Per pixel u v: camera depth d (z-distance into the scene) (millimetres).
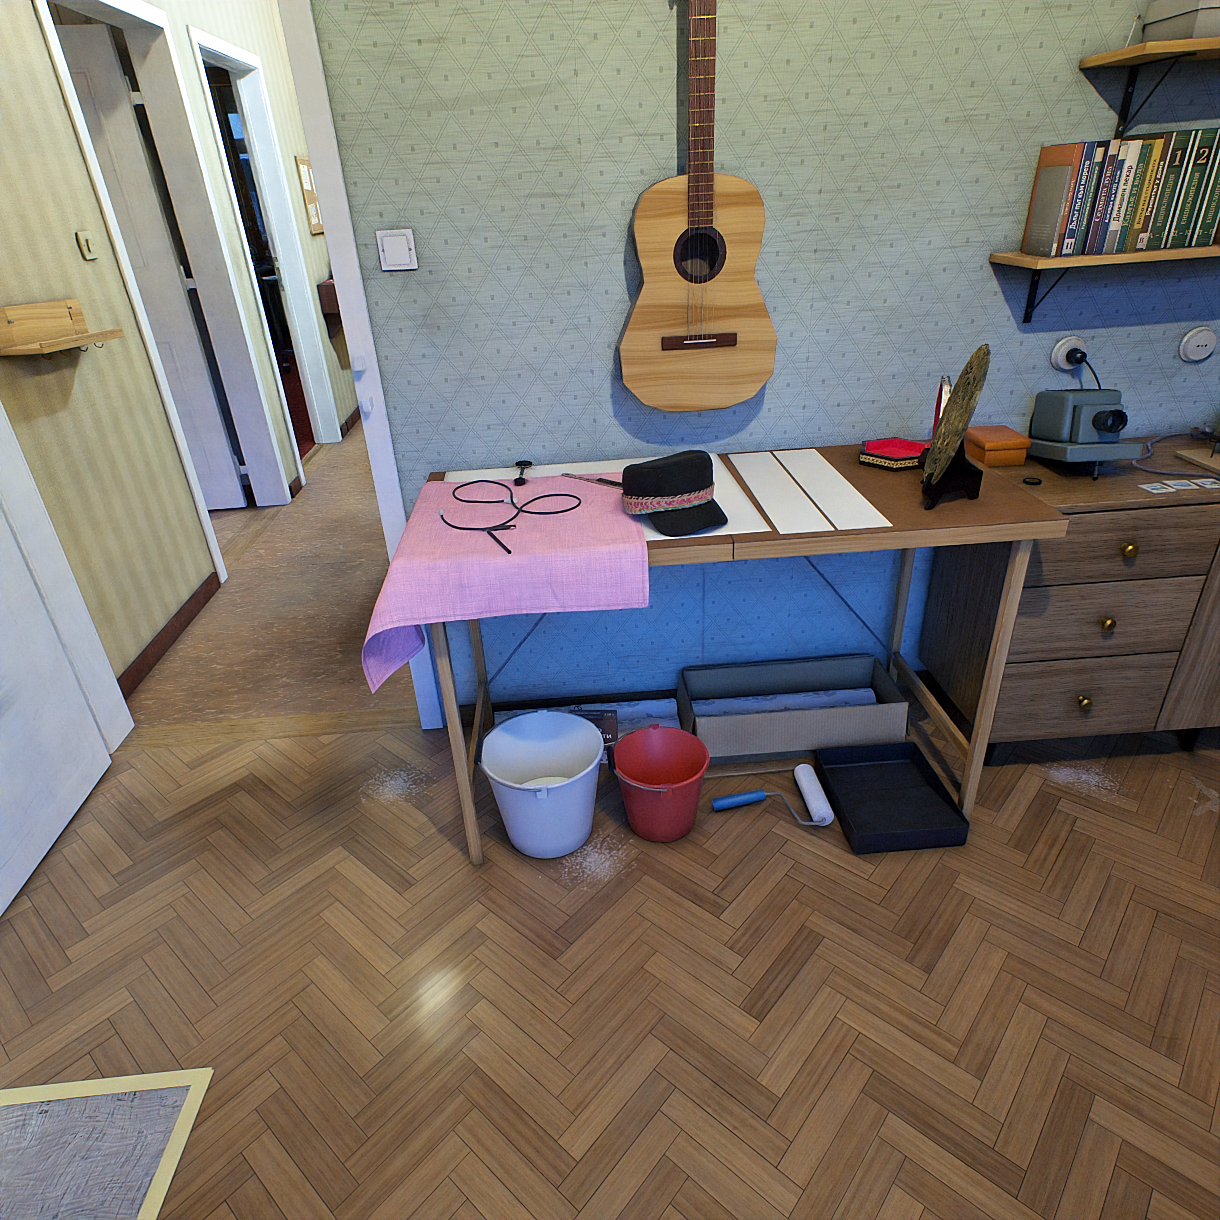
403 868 1901
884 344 1953
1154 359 2016
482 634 2263
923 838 1859
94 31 3239
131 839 2037
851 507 1642
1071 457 1787
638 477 1559
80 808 2153
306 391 5101
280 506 4205
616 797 2085
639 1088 1416
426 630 2245
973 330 1952
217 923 1786
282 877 1896
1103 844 1869
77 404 2500
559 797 1784
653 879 1834
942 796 1984
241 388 3937
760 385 1856
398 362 1900
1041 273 1901
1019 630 1848
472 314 1860
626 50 1643
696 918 1732
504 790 1794
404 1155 1339
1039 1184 1262
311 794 2154
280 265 4743
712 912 1744
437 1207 1270
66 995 1646
